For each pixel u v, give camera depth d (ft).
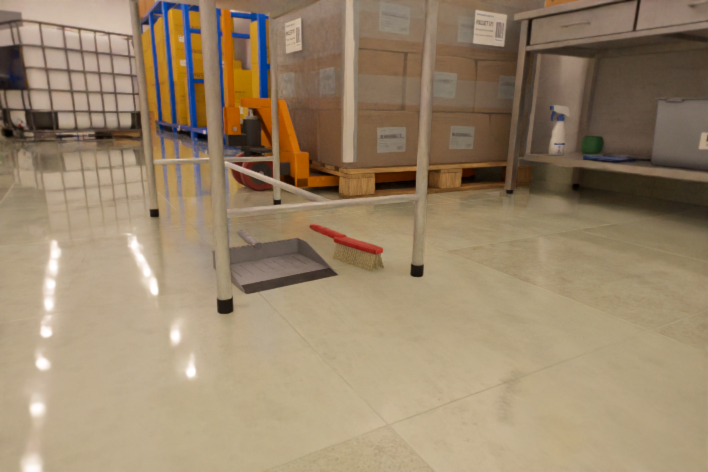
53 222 5.433
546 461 1.858
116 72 18.205
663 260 4.484
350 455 1.864
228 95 7.416
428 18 3.389
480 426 2.054
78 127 17.500
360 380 2.381
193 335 2.816
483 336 2.879
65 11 43.070
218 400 2.197
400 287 3.651
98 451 1.864
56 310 3.124
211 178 2.899
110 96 18.165
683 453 1.925
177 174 9.494
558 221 6.027
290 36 8.201
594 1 6.295
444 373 2.462
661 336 2.935
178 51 22.578
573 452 1.912
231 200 6.948
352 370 2.471
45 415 2.074
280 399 2.213
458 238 5.112
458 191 8.171
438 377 2.424
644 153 7.982
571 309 3.309
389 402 2.207
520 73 7.537
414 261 3.866
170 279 3.721
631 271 4.147
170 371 2.430
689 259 4.533
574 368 2.541
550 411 2.170
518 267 4.188
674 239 5.258
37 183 8.046
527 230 5.527
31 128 17.176
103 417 2.065
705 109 5.840
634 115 8.054
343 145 7.076
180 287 3.560
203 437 1.950
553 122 9.413
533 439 1.981
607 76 8.378
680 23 5.550
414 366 2.523
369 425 2.043
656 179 7.839
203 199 6.977
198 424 2.029
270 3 5.472
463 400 2.236
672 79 7.496
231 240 4.851
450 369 2.502
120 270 3.902
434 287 3.666
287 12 5.534
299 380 2.370
